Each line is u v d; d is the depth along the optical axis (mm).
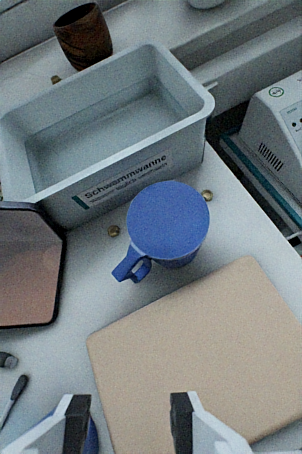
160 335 201
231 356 184
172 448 168
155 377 189
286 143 345
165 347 196
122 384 191
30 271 283
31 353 263
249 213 282
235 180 305
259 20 375
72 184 219
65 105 316
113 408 185
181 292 213
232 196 296
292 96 340
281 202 388
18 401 245
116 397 188
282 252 255
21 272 280
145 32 366
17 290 271
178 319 203
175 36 345
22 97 358
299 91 341
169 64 268
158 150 246
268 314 191
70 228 311
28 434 77
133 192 302
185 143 257
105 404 188
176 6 381
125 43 364
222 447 73
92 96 323
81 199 260
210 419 87
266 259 255
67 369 249
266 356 180
